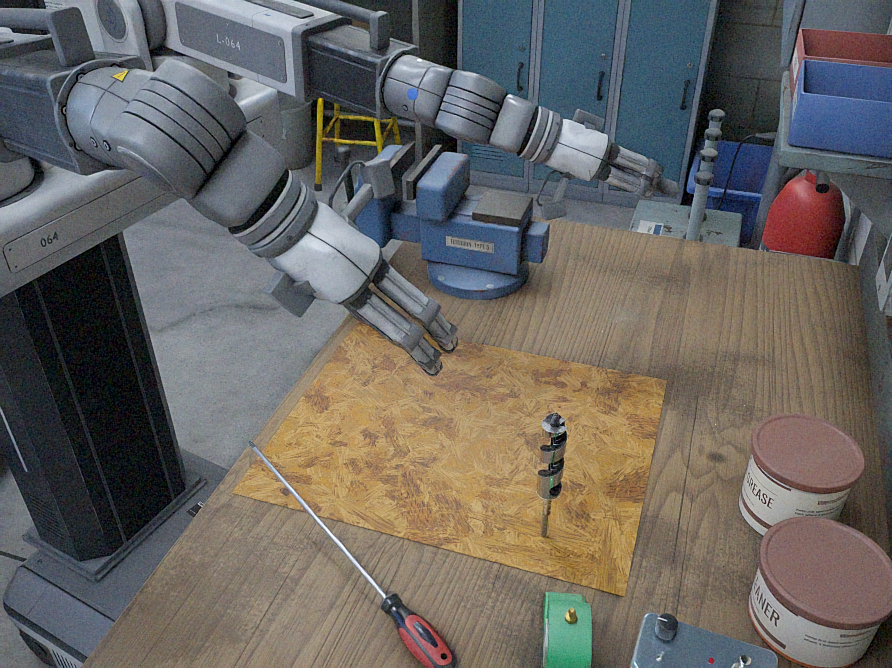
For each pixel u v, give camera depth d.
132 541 1.611
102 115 0.540
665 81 2.972
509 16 3.017
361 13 0.939
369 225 1.211
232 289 2.831
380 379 1.045
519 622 0.765
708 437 0.962
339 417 0.989
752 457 0.834
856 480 0.787
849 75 0.979
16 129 0.659
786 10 1.795
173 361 2.513
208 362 2.509
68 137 0.581
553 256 1.287
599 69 3.022
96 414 1.437
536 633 0.756
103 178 1.020
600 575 0.805
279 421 0.985
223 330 2.640
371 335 1.120
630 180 0.927
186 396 2.383
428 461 0.930
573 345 1.104
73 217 0.994
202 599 0.786
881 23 1.526
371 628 0.760
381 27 0.934
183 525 1.658
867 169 0.909
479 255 1.183
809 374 1.054
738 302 1.185
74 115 0.564
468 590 0.793
